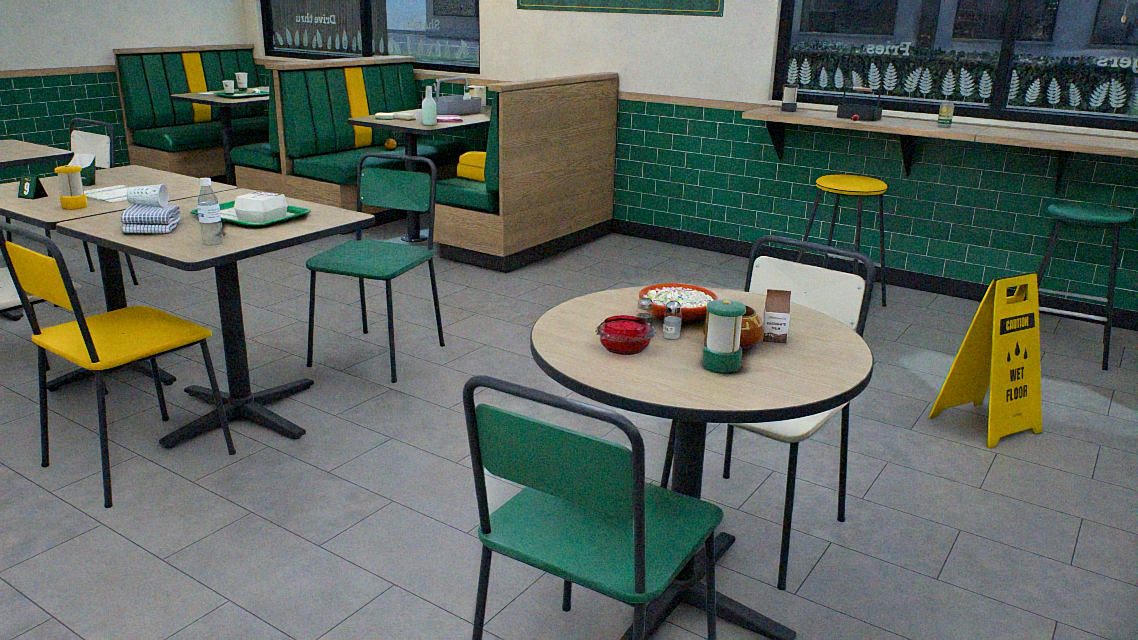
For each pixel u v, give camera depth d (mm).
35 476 2891
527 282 4930
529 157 5037
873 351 4077
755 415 1755
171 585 2383
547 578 2447
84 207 3197
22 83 6175
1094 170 4321
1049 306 4598
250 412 3260
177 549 2535
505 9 6005
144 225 2868
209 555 2512
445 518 2714
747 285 2720
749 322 2007
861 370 1952
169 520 2671
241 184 6206
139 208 2918
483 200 4997
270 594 2357
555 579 2444
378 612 2299
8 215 3144
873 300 4767
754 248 2693
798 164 5145
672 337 2097
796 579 2467
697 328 2176
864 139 4896
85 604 2303
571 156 5388
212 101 6179
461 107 5773
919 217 4844
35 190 3356
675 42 5377
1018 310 3198
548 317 2226
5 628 2211
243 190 3523
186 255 2664
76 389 3513
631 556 1781
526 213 5127
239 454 3056
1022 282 3191
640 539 1602
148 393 3493
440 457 3067
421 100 6639
